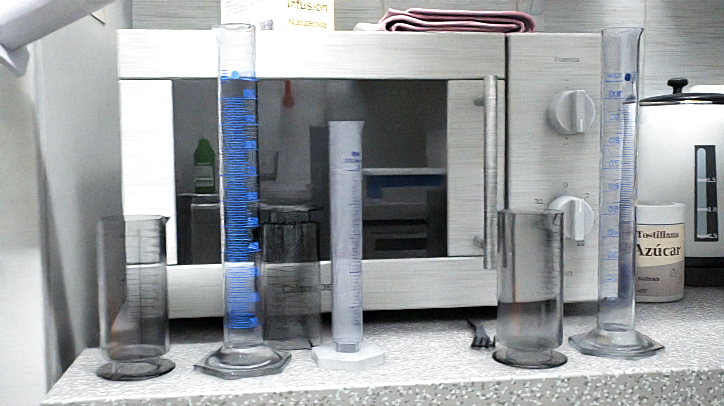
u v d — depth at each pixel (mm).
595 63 728
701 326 706
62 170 677
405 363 599
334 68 696
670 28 1201
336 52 696
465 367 587
